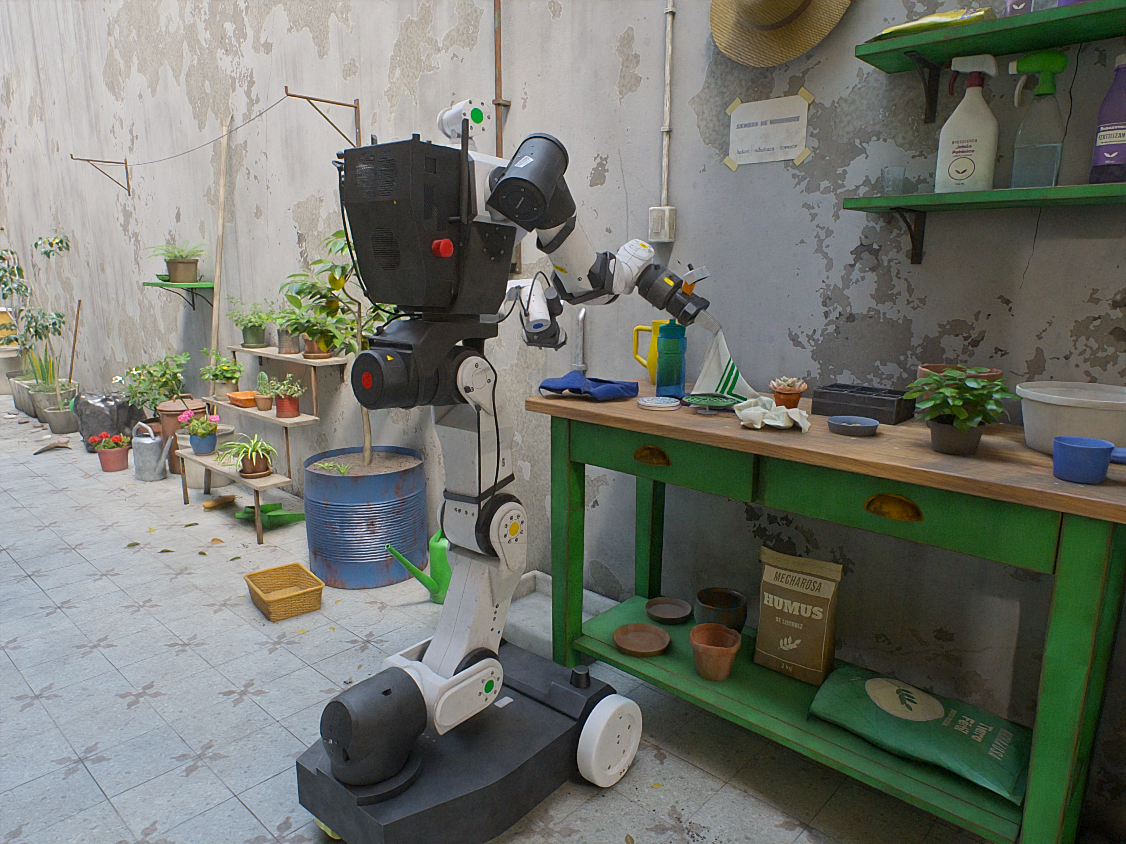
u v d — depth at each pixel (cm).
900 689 160.1
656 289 173.1
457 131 147.5
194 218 423.3
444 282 139.0
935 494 127.6
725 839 158.0
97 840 156.8
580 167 229.6
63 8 516.9
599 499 244.6
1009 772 139.8
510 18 240.0
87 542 323.5
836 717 158.0
